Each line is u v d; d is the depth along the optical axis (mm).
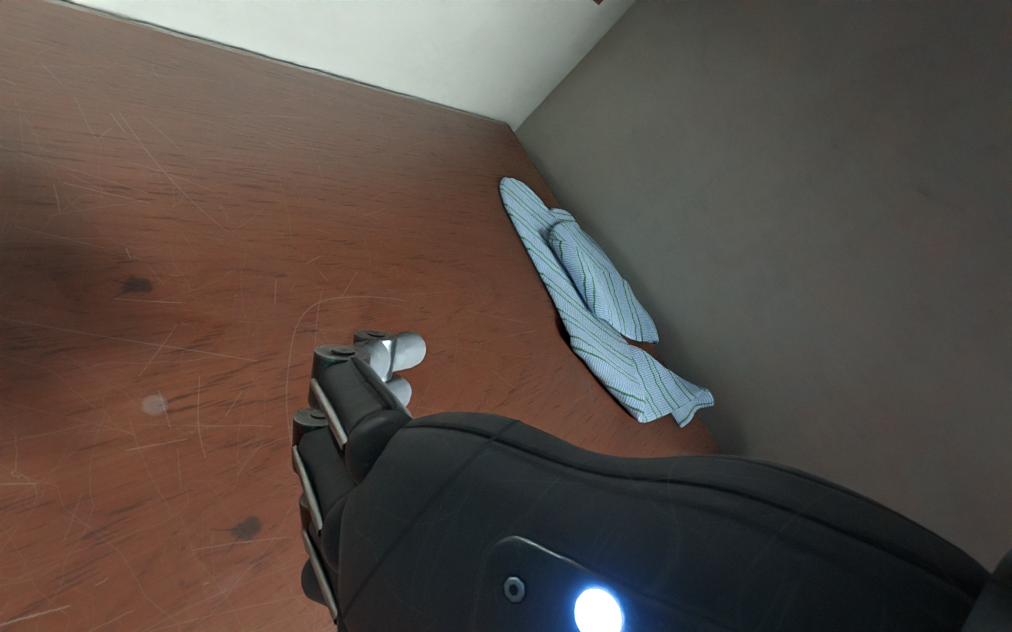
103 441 158
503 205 426
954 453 406
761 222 456
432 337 283
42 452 147
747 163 455
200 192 231
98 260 186
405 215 326
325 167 298
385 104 383
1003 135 363
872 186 409
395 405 93
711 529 57
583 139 536
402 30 370
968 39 366
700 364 505
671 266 506
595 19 478
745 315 476
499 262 374
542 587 60
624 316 455
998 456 392
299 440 121
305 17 321
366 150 335
